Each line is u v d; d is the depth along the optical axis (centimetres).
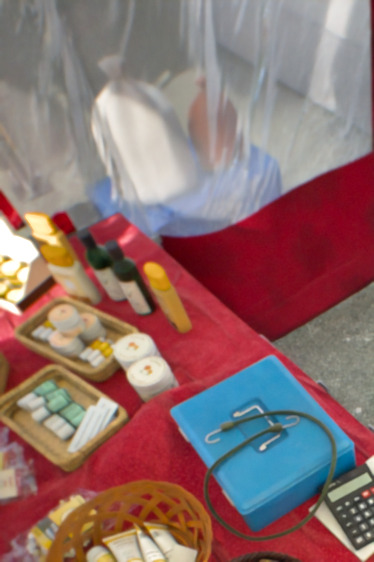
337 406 108.7
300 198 193.8
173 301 115.9
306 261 212.9
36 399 108.0
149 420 102.9
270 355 106.6
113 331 124.5
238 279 196.1
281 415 97.2
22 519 100.5
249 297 204.7
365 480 95.9
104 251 120.6
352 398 213.4
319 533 94.3
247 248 189.5
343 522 92.7
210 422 97.7
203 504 99.1
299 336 233.7
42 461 107.4
